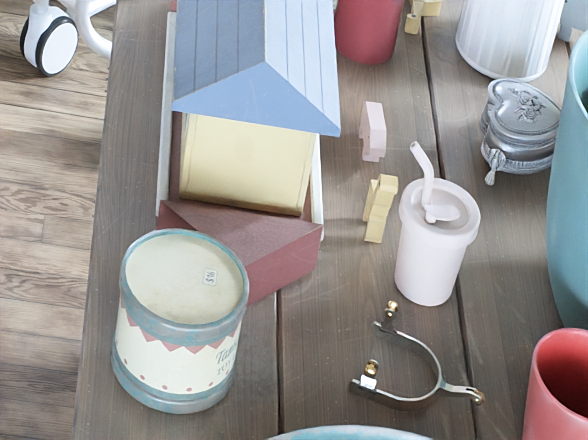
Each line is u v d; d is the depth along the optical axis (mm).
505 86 1855
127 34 1899
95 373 1508
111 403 1485
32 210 2867
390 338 1610
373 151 1783
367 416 1535
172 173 1675
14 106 3064
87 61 3208
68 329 2677
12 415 2523
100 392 1492
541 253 1758
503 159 1812
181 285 1478
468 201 1644
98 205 1675
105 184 1701
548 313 1691
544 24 1942
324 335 1602
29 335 2651
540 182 1849
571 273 1574
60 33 3101
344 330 1613
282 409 1522
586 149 1507
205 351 1460
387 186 1649
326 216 1732
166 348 1452
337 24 1944
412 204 1630
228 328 1458
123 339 1483
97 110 3104
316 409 1529
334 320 1620
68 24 3112
